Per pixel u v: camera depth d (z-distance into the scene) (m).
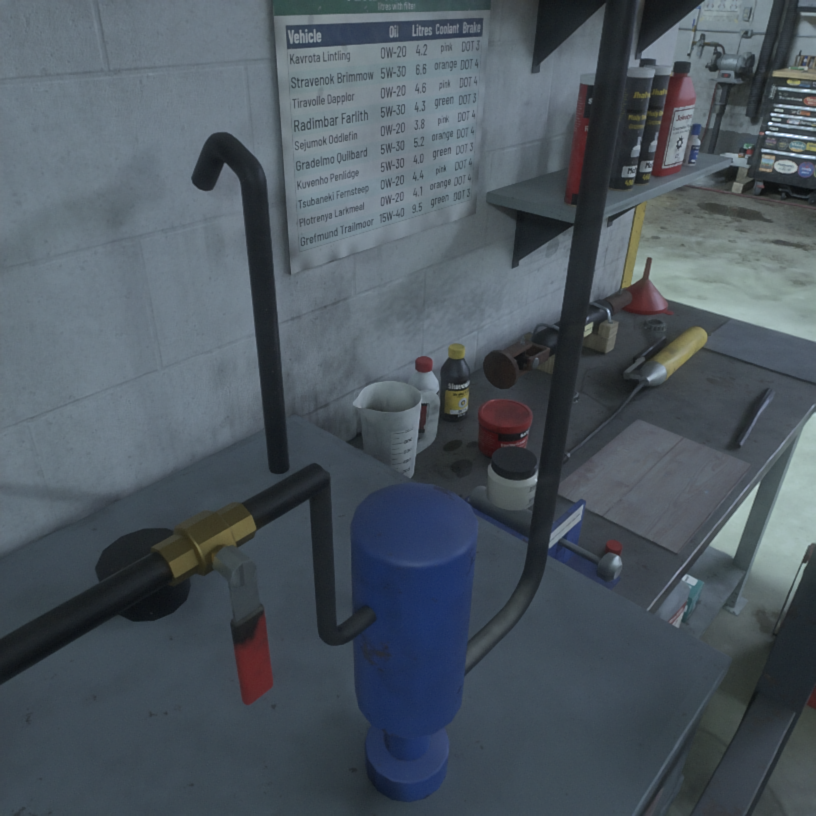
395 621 0.518
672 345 1.709
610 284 2.131
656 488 1.315
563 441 0.658
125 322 0.980
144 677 0.759
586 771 0.677
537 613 0.845
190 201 0.987
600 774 0.675
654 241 5.455
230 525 0.371
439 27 1.210
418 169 1.301
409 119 1.237
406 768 0.642
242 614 0.365
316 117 1.086
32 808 0.638
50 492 0.989
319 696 0.743
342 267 1.257
